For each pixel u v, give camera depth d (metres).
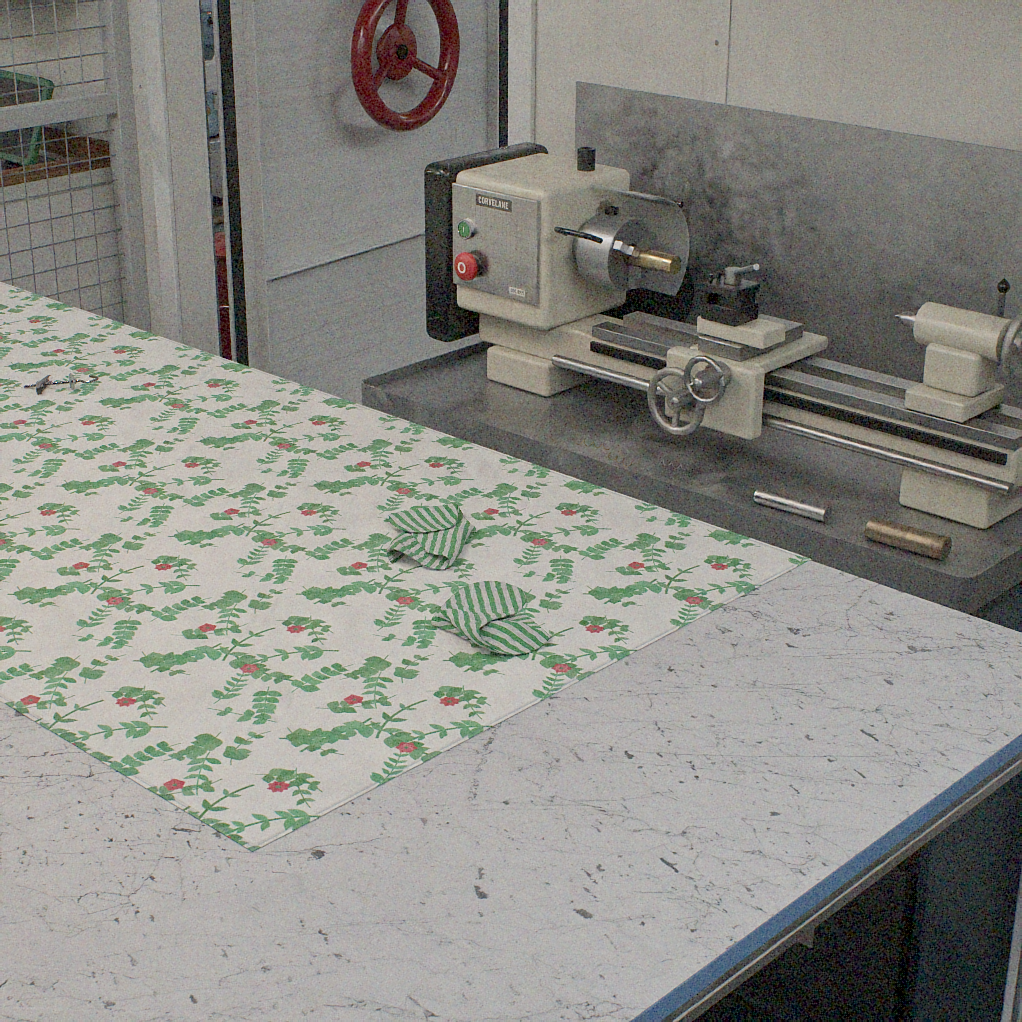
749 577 1.893
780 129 2.573
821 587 1.874
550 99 2.886
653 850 1.431
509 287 2.544
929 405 2.187
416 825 1.462
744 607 1.830
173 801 1.491
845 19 2.489
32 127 3.625
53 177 3.614
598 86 2.772
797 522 2.197
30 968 1.290
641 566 1.917
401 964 1.296
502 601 1.833
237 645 1.746
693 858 1.421
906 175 2.458
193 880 1.390
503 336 2.647
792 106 2.586
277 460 2.192
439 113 4.260
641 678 1.692
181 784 1.515
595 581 1.882
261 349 3.967
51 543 1.964
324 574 1.895
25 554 1.938
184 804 1.487
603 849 1.432
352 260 4.143
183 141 3.599
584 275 2.514
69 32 3.698
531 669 1.704
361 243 4.153
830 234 2.566
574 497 2.090
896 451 2.214
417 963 1.298
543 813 1.479
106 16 3.535
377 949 1.312
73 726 1.603
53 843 1.436
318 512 2.046
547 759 1.557
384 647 1.744
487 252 2.554
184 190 3.633
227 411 2.349
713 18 2.629
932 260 2.468
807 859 1.420
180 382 2.453
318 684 1.676
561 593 1.856
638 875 1.399
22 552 1.942
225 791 1.505
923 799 1.501
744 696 1.661
